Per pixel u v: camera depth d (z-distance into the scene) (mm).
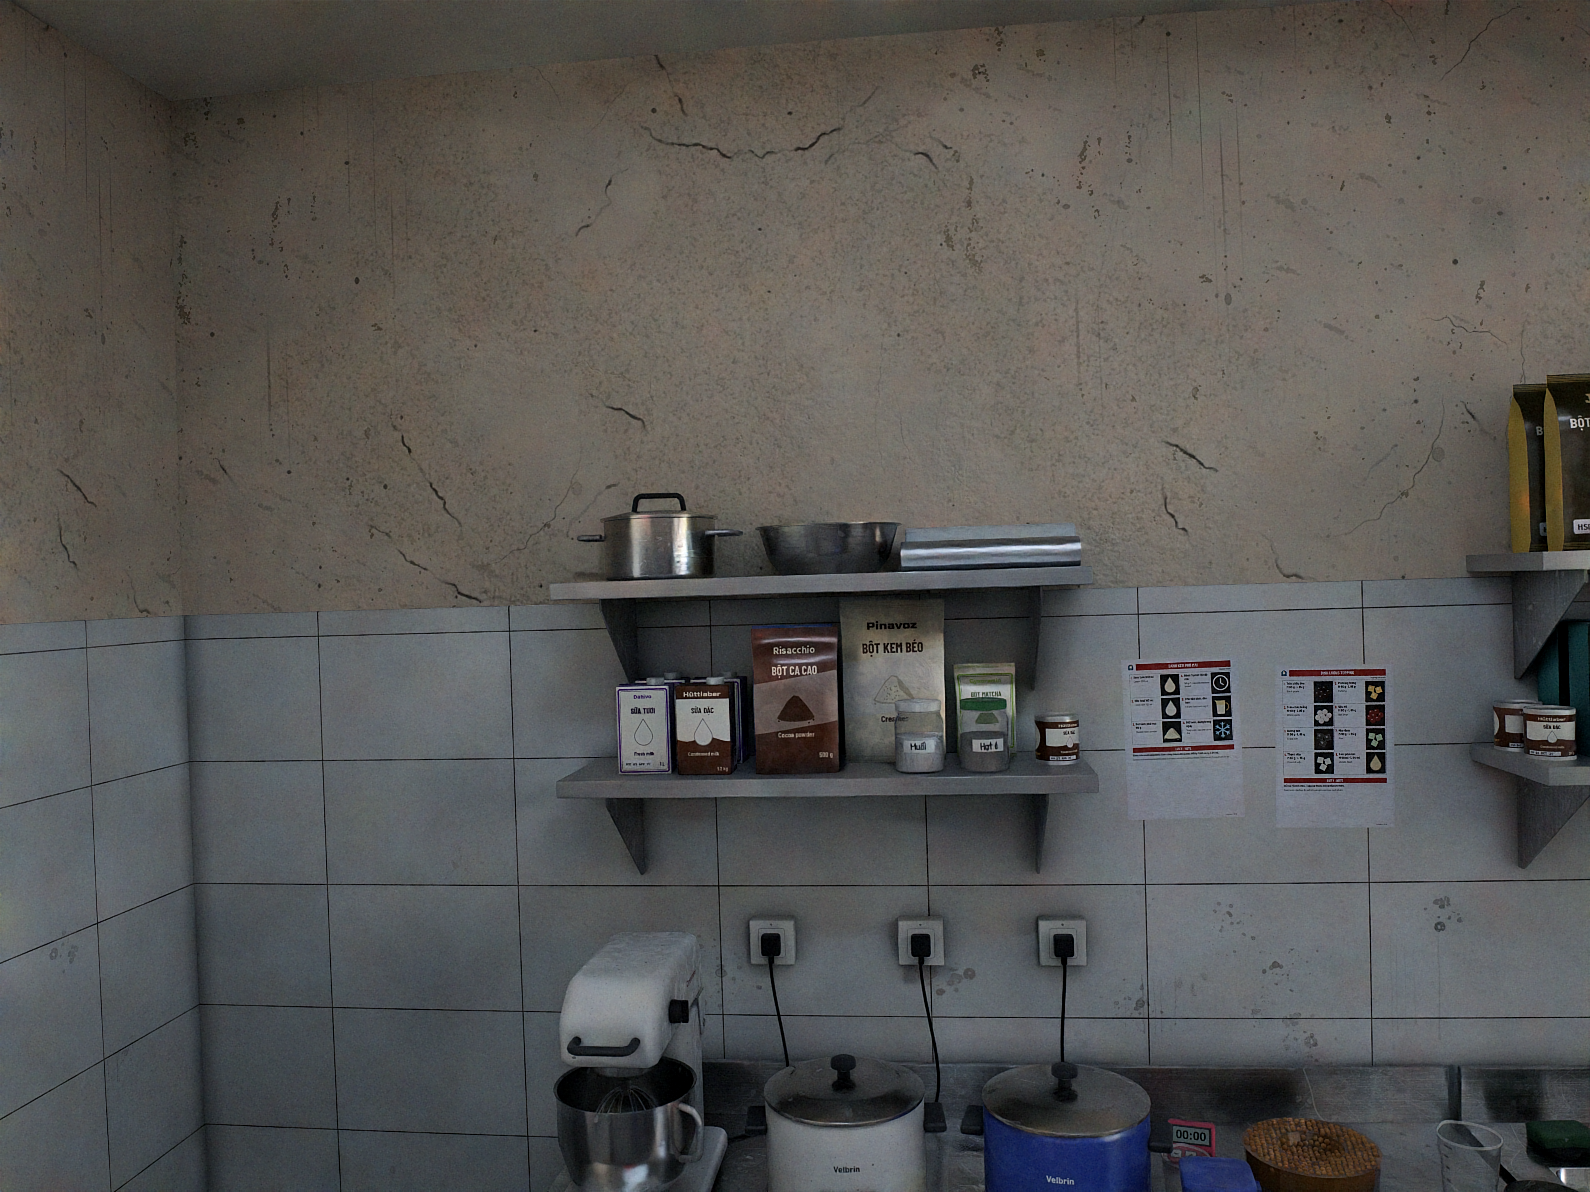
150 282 2350
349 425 2385
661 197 2308
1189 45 2189
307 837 2397
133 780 2252
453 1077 2364
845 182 2265
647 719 2091
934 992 2251
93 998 2118
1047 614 2222
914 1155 1802
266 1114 2412
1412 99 2143
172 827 2364
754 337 2288
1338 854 2163
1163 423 2199
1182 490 2196
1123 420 2207
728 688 2064
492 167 2347
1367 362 2155
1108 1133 1693
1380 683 2151
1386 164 2149
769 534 2067
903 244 2253
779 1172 1806
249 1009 2415
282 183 2400
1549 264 2117
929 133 2246
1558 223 2114
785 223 2279
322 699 2391
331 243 2388
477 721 2353
